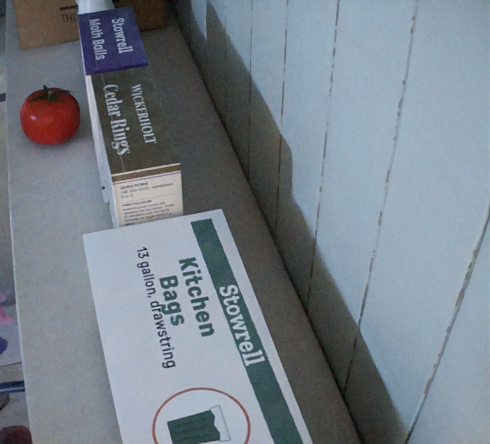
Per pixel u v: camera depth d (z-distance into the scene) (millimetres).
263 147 652
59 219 679
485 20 270
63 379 548
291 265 633
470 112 298
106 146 520
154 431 402
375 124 401
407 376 417
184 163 742
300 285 616
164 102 822
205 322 462
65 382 546
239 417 410
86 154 752
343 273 501
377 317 451
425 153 347
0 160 1478
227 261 501
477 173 302
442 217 342
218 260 501
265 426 406
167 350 445
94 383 546
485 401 325
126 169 501
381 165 403
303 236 581
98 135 643
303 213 569
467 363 339
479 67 283
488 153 290
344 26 415
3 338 1534
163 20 942
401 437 441
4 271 1714
